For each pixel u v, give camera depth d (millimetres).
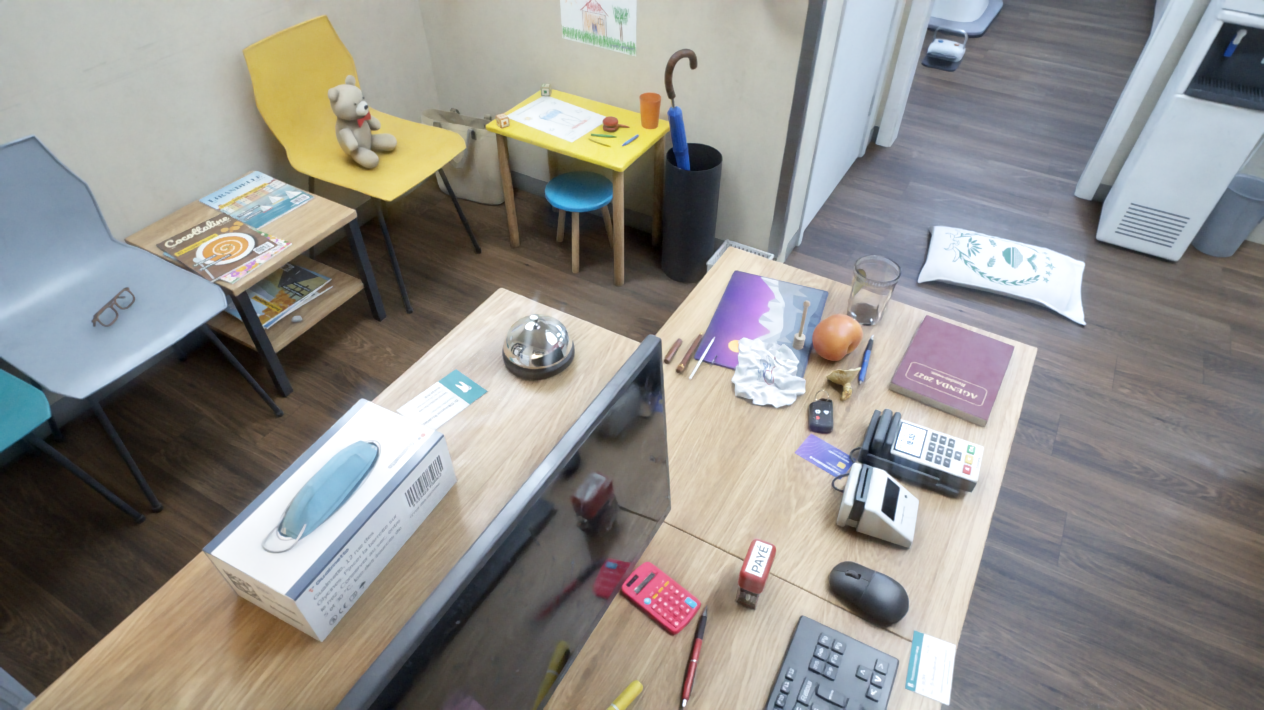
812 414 1252
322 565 592
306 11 2381
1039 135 3565
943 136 3539
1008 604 1830
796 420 1262
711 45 2304
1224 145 2517
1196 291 2729
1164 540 1969
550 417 806
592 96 2650
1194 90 2455
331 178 2287
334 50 2418
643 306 2608
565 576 774
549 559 728
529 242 2866
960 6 4464
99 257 1959
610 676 947
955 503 1147
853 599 1008
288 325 2268
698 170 2580
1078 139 3544
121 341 1780
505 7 2596
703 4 2234
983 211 3083
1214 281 2774
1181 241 2771
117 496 2003
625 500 859
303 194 2283
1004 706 1654
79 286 1917
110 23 1907
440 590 594
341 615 636
